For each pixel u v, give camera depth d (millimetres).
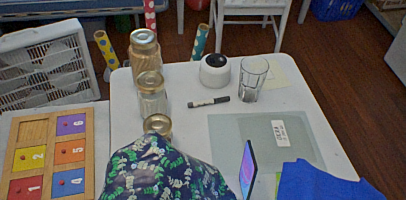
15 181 868
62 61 1745
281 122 947
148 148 731
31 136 967
